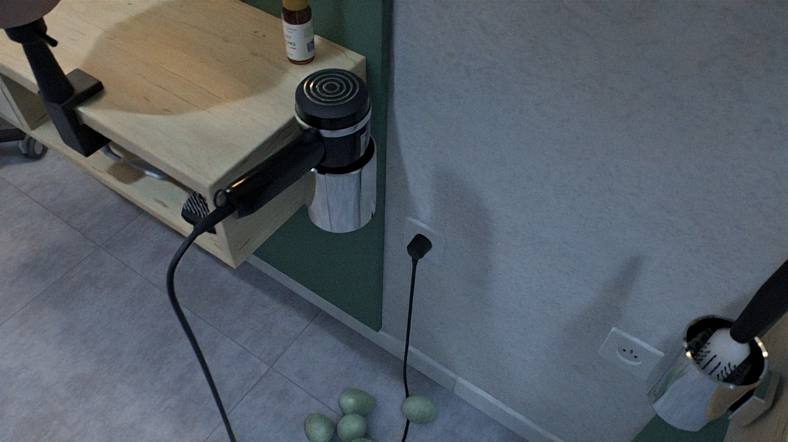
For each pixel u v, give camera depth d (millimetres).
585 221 838
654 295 852
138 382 1404
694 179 698
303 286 1509
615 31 639
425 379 1428
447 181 952
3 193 1750
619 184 764
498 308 1097
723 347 582
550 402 1203
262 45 857
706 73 613
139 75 809
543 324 1049
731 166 661
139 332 1484
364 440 1279
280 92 795
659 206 750
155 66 821
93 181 1788
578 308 967
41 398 1374
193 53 842
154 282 1575
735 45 580
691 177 698
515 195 885
